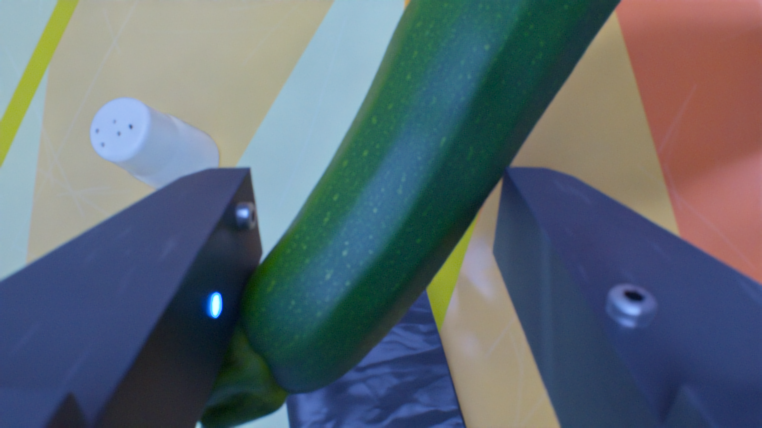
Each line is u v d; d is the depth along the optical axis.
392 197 0.097
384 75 0.107
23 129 0.399
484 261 0.330
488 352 0.319
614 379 0.059
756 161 0.318
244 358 0.097
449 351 0.322
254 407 0.100
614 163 0.330
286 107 0.370
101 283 0.070
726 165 0.320
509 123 0.104
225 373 0.095
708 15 0.340
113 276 0.072
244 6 0.392
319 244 0.097
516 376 0.314
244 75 0.380
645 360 0.057
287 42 0.381
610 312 0.064
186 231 0.084
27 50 0.414
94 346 0.059
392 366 0.312
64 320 0.063
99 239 0.082
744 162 0.319
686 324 0.063
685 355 0.058
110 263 0.075
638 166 0.328
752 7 0.337
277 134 0.367
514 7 0.099
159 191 0.099
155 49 0.396
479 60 0.099
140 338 0.060
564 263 0.075
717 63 0.333
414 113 0.099
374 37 0.371
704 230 0.314
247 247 0.107
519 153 0.340
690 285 0.071
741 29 0.335
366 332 0.099
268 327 0.095
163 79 0.390
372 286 0.096
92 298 0.067
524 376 0.313
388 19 0.373
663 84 0.335
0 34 0.421
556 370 0.078
